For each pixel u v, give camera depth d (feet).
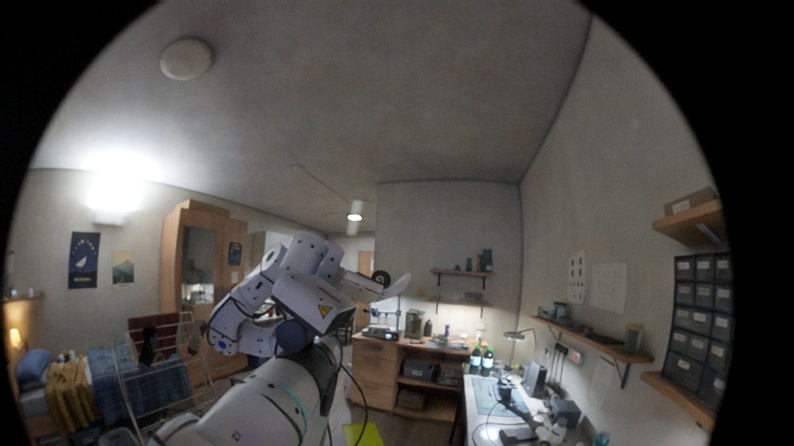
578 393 2.402
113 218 3.911
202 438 0.461
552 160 3.245
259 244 10.898
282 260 1.366
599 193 1.882
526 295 5.850
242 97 2.827
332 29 1.530
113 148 2.220
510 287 6.521
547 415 2.448
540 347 4.414
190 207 5.880
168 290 5.935
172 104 2.152
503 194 6.265
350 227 15.728
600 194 1.862
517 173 5.370
